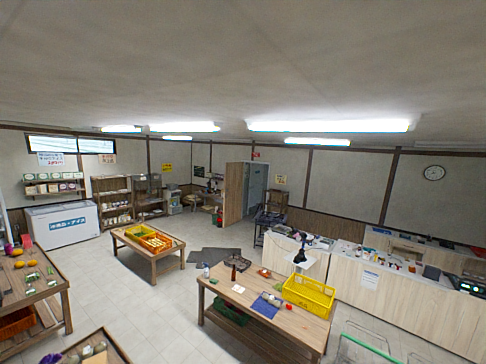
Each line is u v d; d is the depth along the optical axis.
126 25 0.451
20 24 0.492
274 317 2.040
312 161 5.197
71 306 2.971
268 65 0.608
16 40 0.576
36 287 2.344
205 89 0.909
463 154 3.633
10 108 2.095
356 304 3.204
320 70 0.621
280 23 0.406
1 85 1.127
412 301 2.772
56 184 4.609
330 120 1.422
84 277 3.589
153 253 3.431
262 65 0.611
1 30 0.529
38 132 4.348
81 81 0.909
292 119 1.568
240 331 2.472
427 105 0.962
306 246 3.543
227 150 6.780
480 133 1.837
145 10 0.396
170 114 1.738
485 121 1.296
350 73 0.631
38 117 2.833
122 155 5.773
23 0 0.405
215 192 6.948
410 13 0.367
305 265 3.137
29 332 2.583
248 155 6.321
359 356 2.480
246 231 6.003
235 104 1.191
